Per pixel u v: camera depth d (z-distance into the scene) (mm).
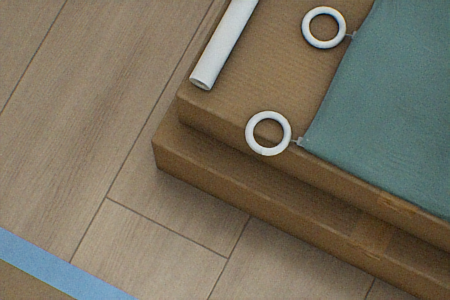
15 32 1707
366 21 1430
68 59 1696
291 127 1409
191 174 1580
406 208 1386
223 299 1608
